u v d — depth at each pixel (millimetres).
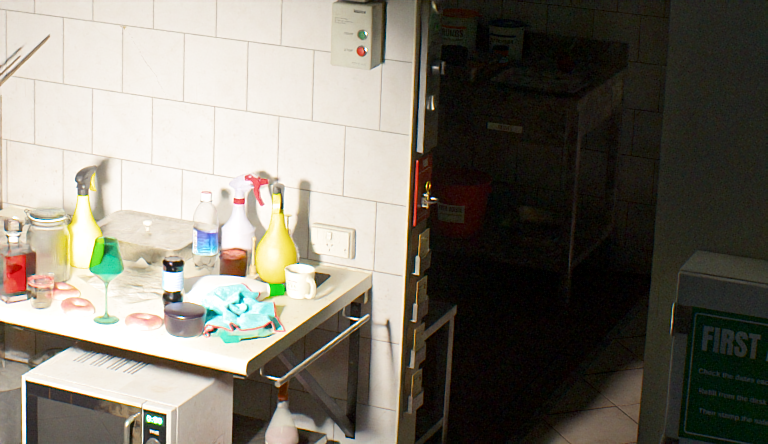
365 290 5334
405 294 5333
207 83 5527
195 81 5546
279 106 5425
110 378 5069
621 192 8105
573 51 8089
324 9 5307
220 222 5581
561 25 8120
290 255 5233
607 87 7752
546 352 7234
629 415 6635
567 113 7458
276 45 5399
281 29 5384
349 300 5240
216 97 5520
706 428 3443
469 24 8126
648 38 7940
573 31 8098
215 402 5083
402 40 5207
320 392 5220
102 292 5186
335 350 5463
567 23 8105
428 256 5397
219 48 5489
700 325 3419
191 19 5519
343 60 5197
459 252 7791
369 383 5426
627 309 7696
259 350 4782
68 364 5161
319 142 5381
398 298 5338
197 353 4773
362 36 5152
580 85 7650
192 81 5550
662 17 7897
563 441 6422
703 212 3534
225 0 5454
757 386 3383
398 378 5375
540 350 7255
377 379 5412
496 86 7625
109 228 5536
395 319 5353
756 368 3379
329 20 5305
